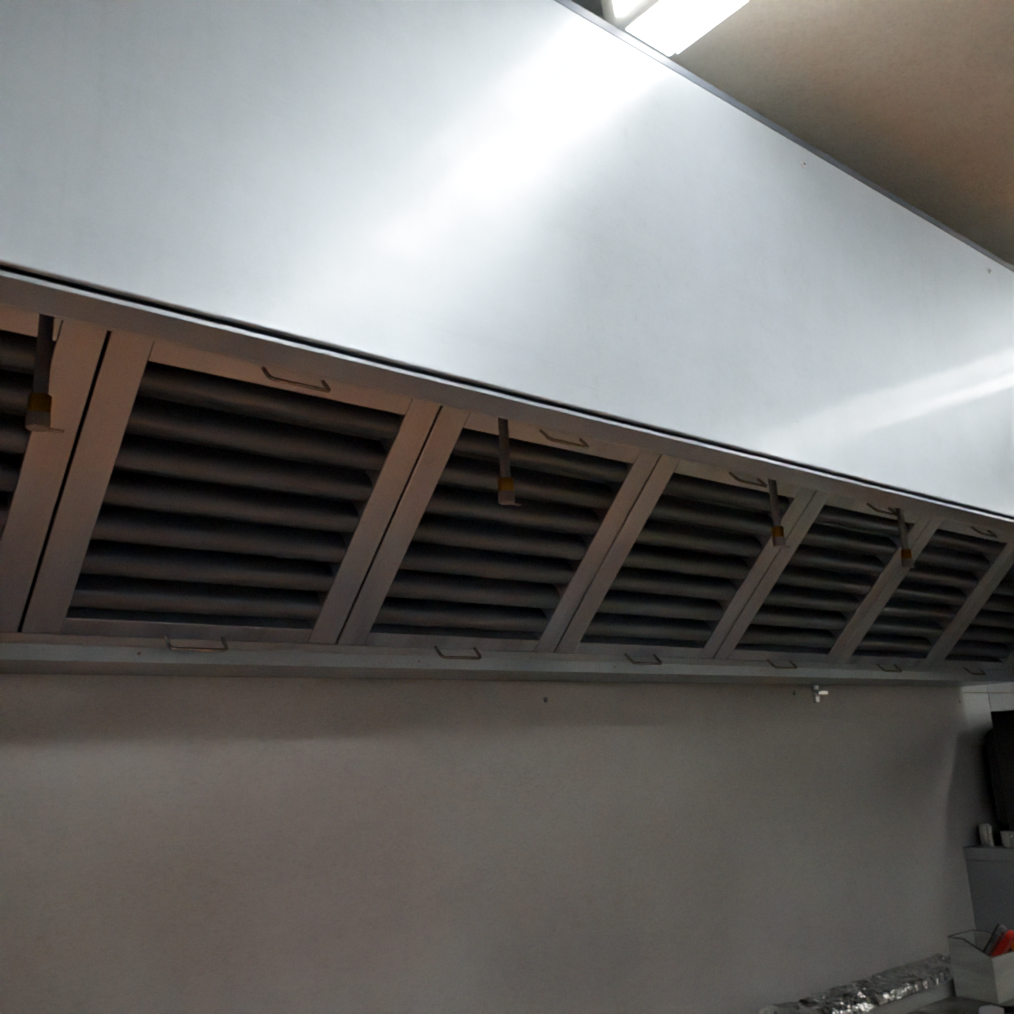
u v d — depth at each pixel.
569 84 0.972
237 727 1.737
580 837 2.176
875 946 2.766
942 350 1.379
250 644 1.563
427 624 1.748
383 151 0.796
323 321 0.721
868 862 2.834
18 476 1.236
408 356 0.764
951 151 1.523
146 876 1.585
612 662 2.080
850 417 1.175
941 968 2.648
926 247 1.422
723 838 2.469
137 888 1.573
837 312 1.212
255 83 0.730
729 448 1.081
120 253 0.632
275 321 0.695
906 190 1.626
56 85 0.630
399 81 0.825
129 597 1.415
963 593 2.775
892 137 1.480
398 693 1.962
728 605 2.191
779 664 2.434
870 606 2.510
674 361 0.980
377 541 1.582
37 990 1.454
